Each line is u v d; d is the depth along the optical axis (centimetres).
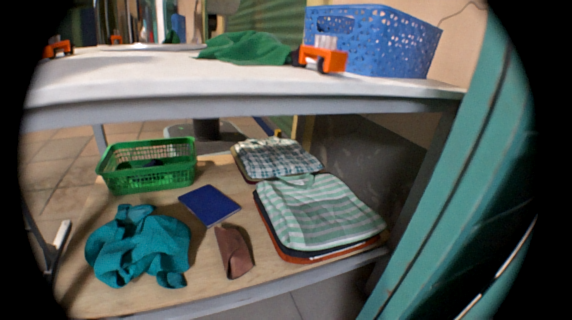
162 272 51.4
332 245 58.1
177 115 26.8
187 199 77.5
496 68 19.2
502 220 31.3
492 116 20.4
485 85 20.6
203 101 27.1
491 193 22.7
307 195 75.9
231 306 51.2
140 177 75.9
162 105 25.6
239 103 28.9
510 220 33.5
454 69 56.7
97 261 45.2
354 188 103.4
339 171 112.8
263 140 115.9
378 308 39.0
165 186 81.9
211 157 107.3
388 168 83.8
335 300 79.5
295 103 31.8
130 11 49.0
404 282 33.2
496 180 21.6
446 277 36.1
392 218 84.1
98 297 45.2
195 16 59.0
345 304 78.3
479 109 21.6
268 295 54.4
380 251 67.8
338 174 113.8
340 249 60.9
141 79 21.6
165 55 45.0
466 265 37.1
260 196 75.0
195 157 83.6
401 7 68.6
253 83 26.0
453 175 25.2
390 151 82.1
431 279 29.6
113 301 45.2
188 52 54.6
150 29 52.4
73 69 26.9
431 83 44.3
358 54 38.4
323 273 59.9
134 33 51.6
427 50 45.3
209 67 31.4
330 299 79.7
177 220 58.8
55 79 21.1
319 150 128.2
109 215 68.0
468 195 23.6
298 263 58.5
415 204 59.2
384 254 67.5
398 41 38.4
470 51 51.7
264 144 110.0
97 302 44.1
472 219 24.1
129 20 49.9
